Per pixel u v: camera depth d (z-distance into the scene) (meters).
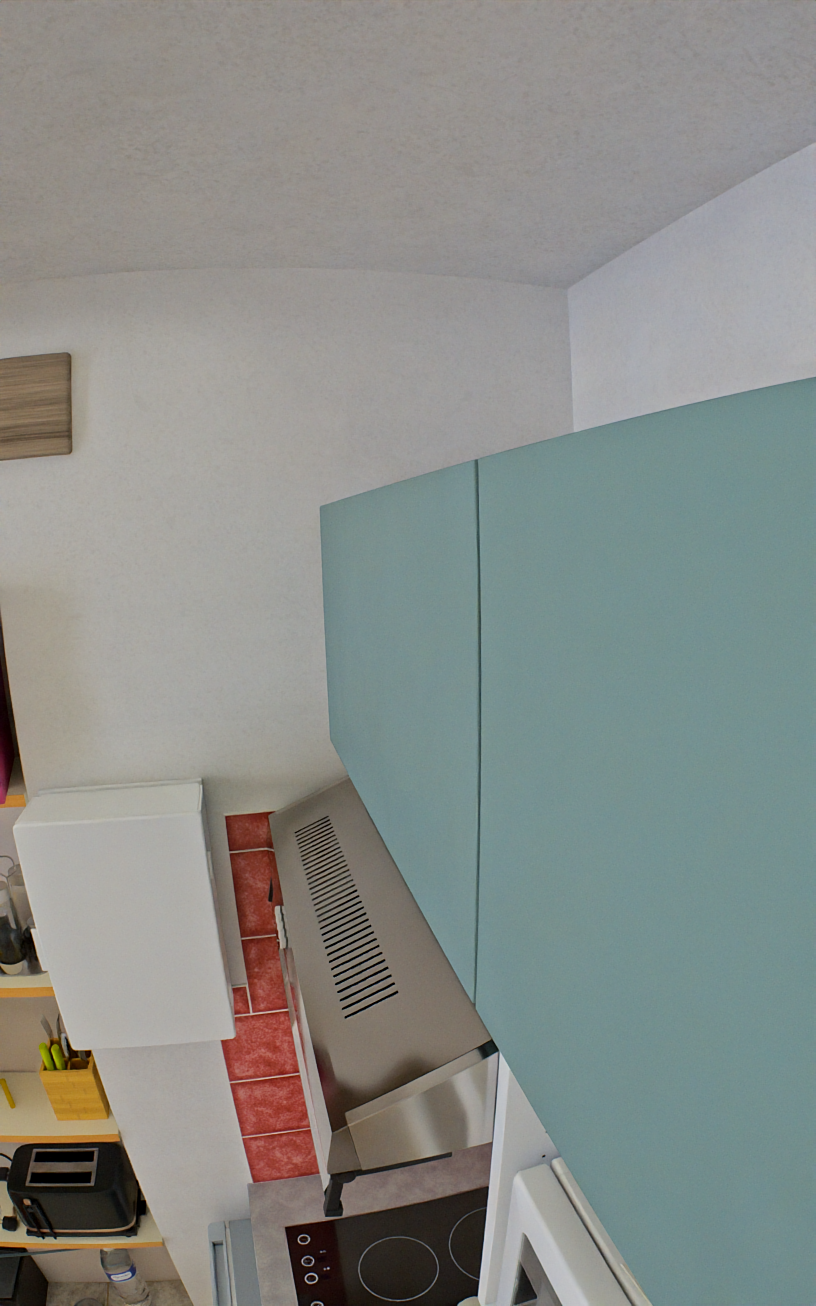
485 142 0.541
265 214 0.689
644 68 0.398
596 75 0.417
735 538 0.162
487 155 0.567
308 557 0.950
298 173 0.596
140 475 0.874
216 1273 0.975
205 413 0.879
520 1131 0.429
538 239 0.777
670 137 0.501
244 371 0.881
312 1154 1.147
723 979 0.172
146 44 0.358
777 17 0.300
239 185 0.611
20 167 0.496
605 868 0.240
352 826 0.842
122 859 0.823
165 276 0.828
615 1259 0.327
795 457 0.138
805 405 0.132
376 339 0.914
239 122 0.489
